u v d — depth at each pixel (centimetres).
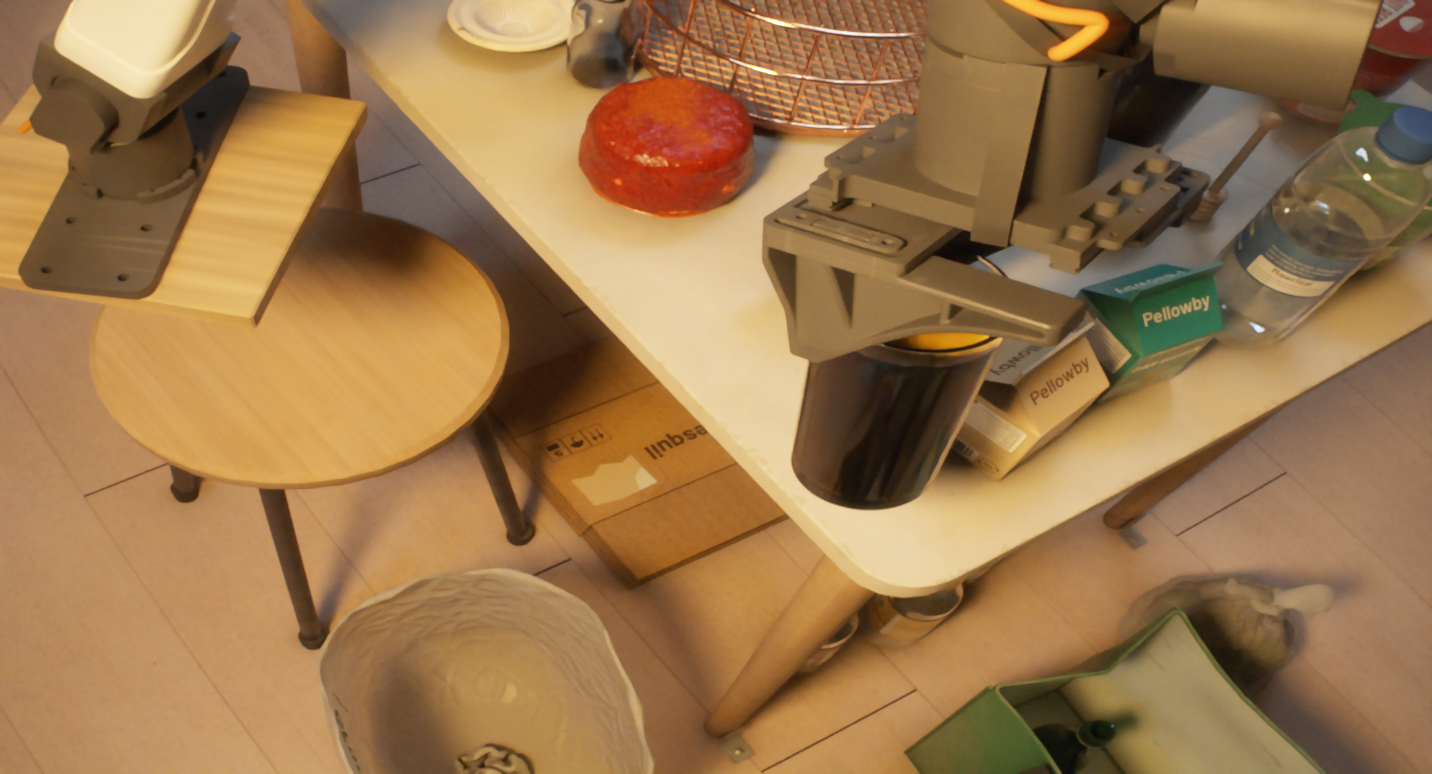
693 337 74.9
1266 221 70.8
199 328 101.5
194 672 129.7
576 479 144.0
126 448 142.3
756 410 72.8
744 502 145.1
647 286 76.5
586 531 142.8
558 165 80.7
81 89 61.2
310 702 129.7
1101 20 36.0
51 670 127.6
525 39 84.1
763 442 71.8
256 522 139.6
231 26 61.6
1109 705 134.4
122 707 126.7
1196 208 47.6
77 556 134.7
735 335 75.4
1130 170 44.0
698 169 75.0
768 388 73.7
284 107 78.6
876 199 43.7
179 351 100.2
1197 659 115.9
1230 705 114.8
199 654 130.8
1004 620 144.2
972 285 42.2
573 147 81.7
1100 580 148.3
